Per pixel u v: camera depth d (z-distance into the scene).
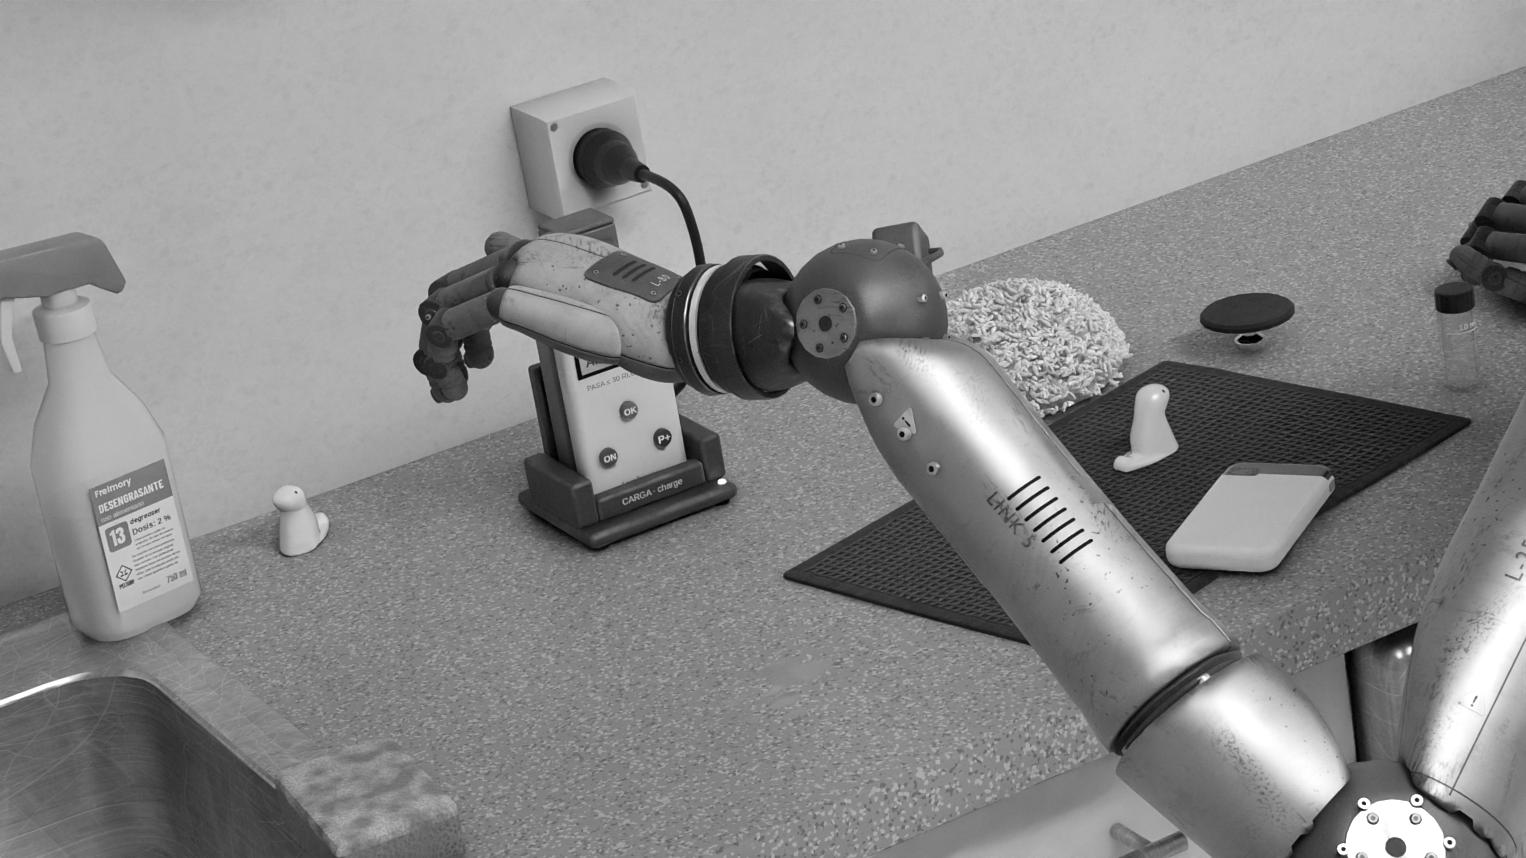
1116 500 2.262
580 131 2.480
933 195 2.701
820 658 2.126
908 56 2.658
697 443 2.353
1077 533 1.538
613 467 2.339
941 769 1.989
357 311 2.487
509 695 2.145
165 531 2.297
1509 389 2.334
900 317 1.579
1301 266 2.596
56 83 2.340
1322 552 2.153
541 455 2.367
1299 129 2.859
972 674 2.075
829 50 2.623
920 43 2.661
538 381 2.346
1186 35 2.780
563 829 1.979
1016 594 1.547
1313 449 2.287
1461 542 1.546
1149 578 1.534
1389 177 2.739
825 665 2.115
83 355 2.252
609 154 2.458
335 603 2.310
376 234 2.480
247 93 2.406
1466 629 1.513
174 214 2.402
